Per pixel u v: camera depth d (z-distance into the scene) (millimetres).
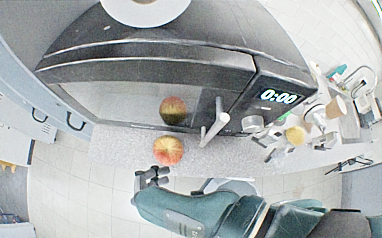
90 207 894
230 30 149
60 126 532
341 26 255
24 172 796
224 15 169
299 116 429
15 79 121
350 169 955
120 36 129
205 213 88
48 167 950
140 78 147
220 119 145
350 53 349
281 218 56
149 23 132
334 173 1186
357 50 295
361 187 654
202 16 160
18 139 708
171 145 288
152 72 137
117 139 343
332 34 329
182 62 122
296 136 330
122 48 122
